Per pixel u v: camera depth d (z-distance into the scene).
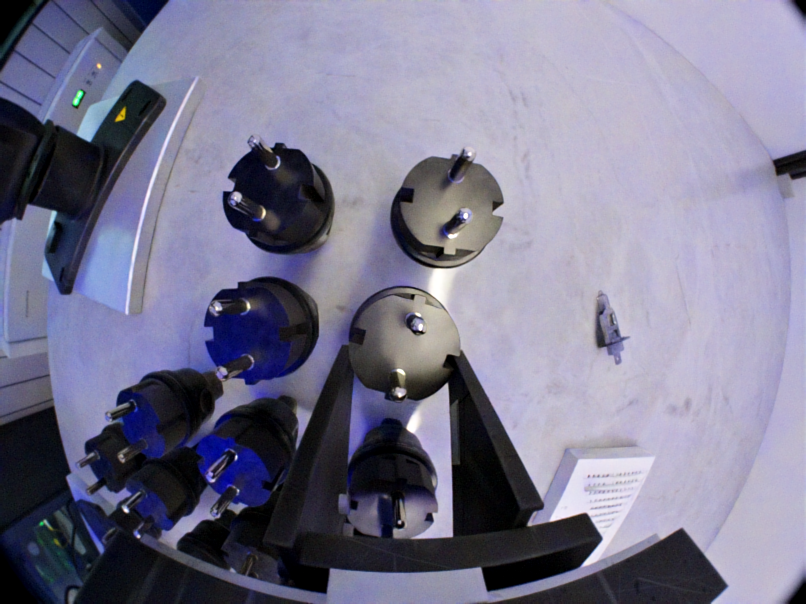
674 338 0.192
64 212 0.106
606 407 0.187
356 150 0.170
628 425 0.189
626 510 0.166
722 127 0.205
